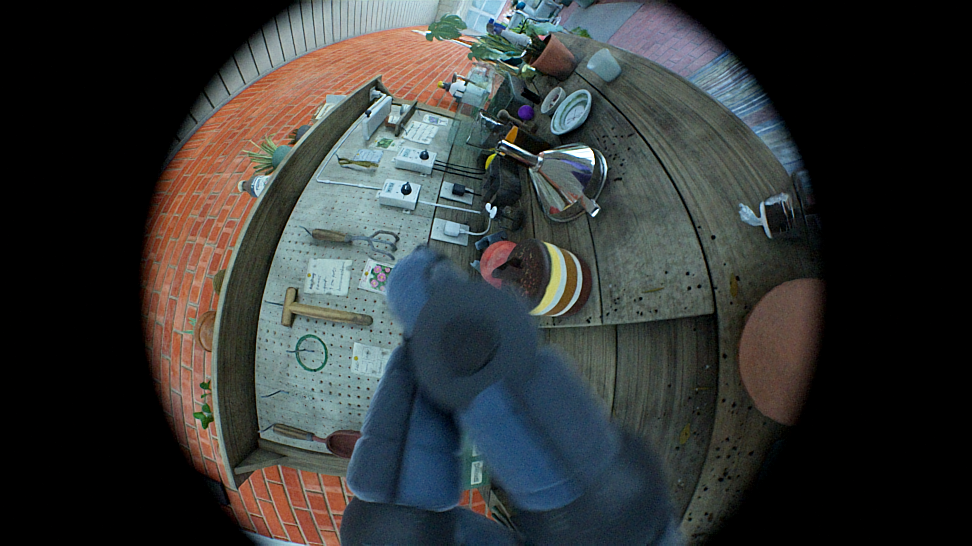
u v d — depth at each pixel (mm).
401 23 880
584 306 187
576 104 186
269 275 273
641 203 126
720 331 59
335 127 354
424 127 567
